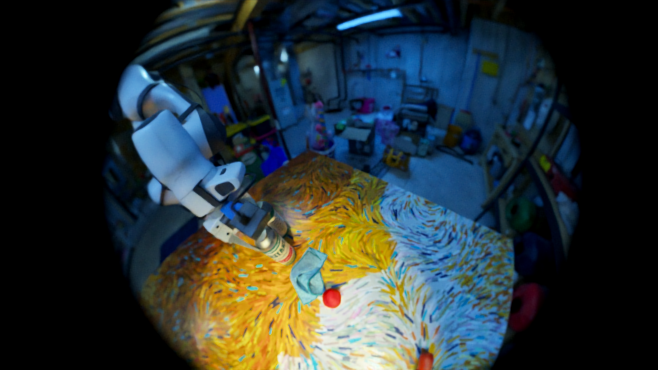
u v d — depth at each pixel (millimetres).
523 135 822
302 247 437
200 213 154
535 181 328
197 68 1531
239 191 228
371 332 230
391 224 473
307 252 407
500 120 1392
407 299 281
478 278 259
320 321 261
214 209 176
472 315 187
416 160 1916
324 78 4389
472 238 364
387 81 3106
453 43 1595
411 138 2137
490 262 279
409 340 195
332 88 4450
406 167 1696
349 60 3378
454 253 346
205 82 1625
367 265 375
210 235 466
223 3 520
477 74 1317
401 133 2209
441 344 161
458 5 934
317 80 4655
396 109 2118
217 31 988
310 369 156
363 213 524
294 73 2925
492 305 179
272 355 175
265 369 137
